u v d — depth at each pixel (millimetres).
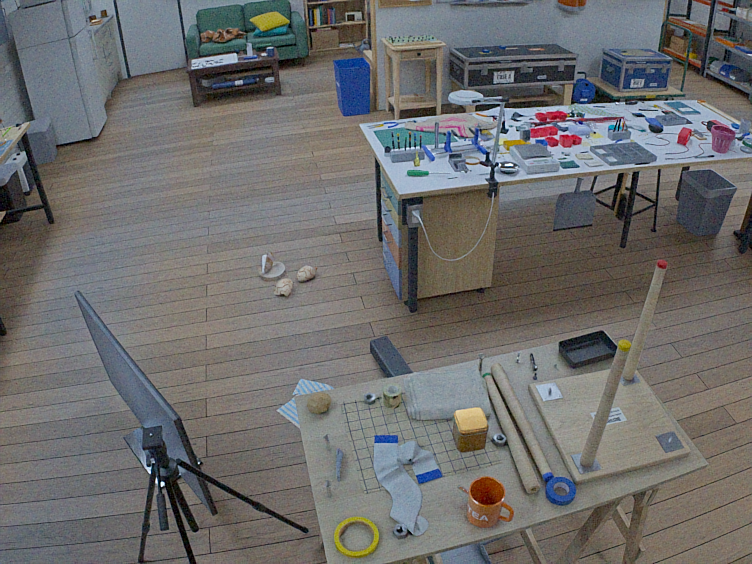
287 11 7088
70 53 4890
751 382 2541
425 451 1455
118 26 6914
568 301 3114
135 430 2464
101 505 2157
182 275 3452
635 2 5456
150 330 3044
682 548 1904
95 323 2173
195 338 2981
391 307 3132
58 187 4610
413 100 5353
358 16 7357
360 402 1613
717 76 6467
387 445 1483
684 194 3634
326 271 3426
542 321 2990
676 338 2830
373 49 5318
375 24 5124
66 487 2222
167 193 4362
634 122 3264
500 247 3567
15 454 2353
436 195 2755
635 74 5328
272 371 2770
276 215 3992
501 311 3069
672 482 2145
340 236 3735
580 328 2932
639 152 2856
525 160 2725
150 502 1579
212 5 7071
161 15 6991
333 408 1600
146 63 7310
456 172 2734
